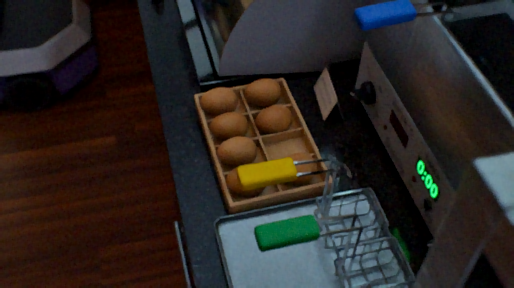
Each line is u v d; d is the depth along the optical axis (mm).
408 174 762
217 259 717
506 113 533
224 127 804
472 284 375
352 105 903
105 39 2407
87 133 2055
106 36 2421
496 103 543
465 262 357
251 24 849
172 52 978
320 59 938
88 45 2109
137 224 1807
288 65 930
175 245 1760
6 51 1960
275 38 881
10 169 1939
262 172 595
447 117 633
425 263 414
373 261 716
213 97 839
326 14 872
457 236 361
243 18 837
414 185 750
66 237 1769
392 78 753
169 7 1063
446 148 647
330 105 866
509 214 305
